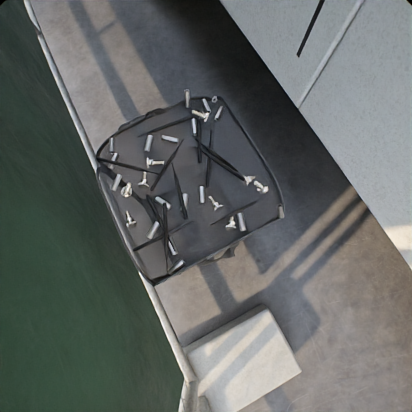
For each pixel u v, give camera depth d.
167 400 0.399
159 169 0.419
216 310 0.751
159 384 0.399
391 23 0.237
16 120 0.370
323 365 0.710
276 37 0.402
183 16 1.046
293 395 0.692
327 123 0.388
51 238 0.307
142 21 1.041
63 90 0.809
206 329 0.737
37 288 0.239
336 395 0.691
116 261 0.488
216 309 0.751
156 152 0.425
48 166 0.401
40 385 0.187
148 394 0.348
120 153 0.426
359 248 0.794
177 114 0.439
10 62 0.457
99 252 0.430
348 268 0.778
